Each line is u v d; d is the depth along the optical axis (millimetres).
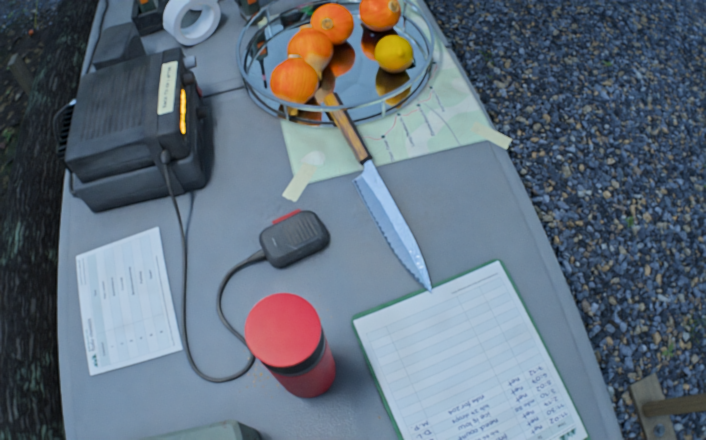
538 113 1786
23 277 1188
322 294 667
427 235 708
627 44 2016
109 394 592
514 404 574
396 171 764
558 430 551
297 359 434
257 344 442
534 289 659
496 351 612
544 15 2099
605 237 1511
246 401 593
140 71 712
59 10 1909
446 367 604
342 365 617
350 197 743
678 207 1562
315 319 454
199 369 615
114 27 810
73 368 609
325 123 811
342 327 643
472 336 624
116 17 1021
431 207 731
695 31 2115
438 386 592
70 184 765
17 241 1237
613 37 2038
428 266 683
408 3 906
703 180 1618
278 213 733
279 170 772
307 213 700
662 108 1810
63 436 1052
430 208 730
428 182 753
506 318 634
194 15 994
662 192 1596
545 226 1547
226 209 739
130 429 568
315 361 468
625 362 1297
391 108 823
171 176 709
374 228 716
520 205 729
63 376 602
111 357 618
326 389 586
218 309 652
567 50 1979
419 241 703
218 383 605
